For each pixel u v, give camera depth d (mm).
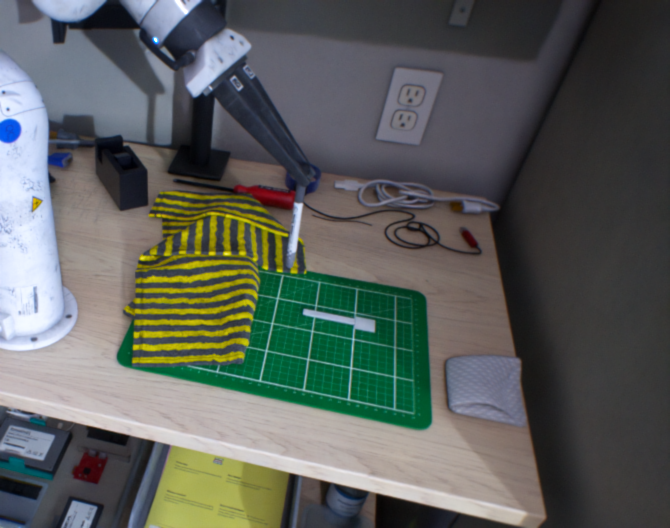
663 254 544
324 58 938
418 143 984
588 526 572
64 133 1058
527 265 849
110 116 1096
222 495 1058
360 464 628
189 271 812
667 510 471
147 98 1055
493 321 787
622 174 643
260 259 845
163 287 799
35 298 698
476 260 879
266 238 895
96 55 1026
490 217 1043
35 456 1228
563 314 711
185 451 1120
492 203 961
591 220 690
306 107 996
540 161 880
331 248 889
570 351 676
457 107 937
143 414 666
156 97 1049
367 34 901
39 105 560
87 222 919
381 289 822
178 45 615
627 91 669
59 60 1049
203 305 776
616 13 735
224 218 898
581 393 634
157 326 747
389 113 964
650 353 533
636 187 611
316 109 994
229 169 1041
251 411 673
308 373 710
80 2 560
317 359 727
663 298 531
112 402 676
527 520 600
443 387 705
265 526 1019
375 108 969
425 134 977
